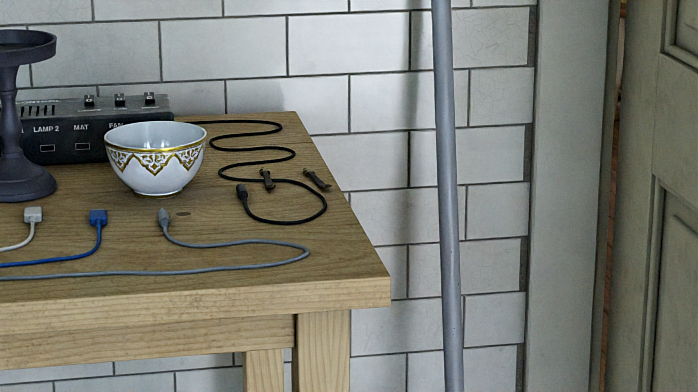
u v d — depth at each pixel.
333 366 1.269
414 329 1.902
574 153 1.851
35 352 1.227
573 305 1.919
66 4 1.689
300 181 1.474
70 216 1.369
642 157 1.788
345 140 1.804
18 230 1.332
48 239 1.308
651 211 1.780
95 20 1.702
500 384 1.950
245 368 1.755
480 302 1.907
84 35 1.705
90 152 1.526
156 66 1.732
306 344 1.258
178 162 1.388
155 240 1.305
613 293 1.919
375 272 1.229
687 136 1.649
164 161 1.381
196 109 1.757
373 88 1.790
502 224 1.878
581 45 1.808
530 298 1.905
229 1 1.724
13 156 1.423
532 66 1.820
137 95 1.598
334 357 1.266
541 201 1.864
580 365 1.949
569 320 1.924
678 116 1.671
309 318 1.251
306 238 1.310
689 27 1.665
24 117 1.510
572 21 1.796
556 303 1.913
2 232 1.326
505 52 1.806
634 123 1.808
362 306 1.224
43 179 1.428
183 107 1.753
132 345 1.241
